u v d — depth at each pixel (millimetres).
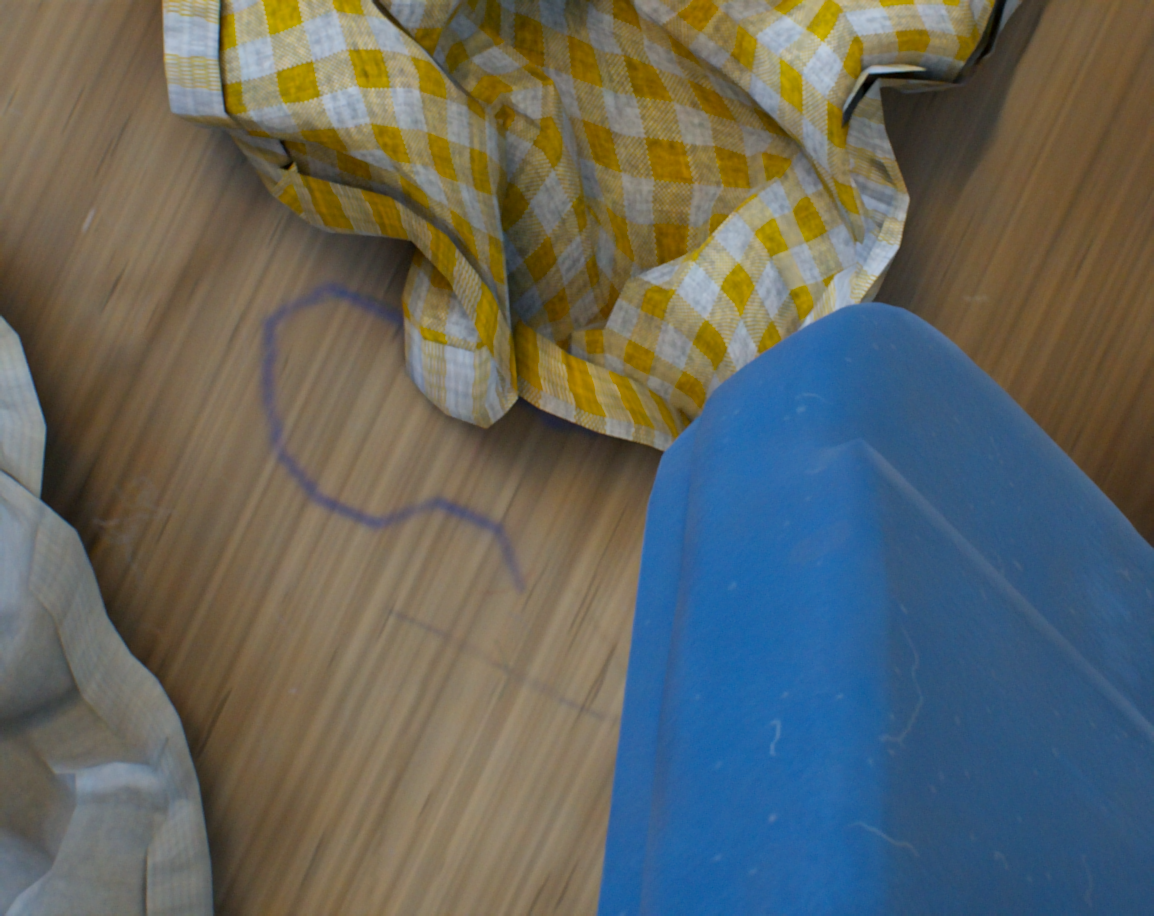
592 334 261
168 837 258
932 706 99
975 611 108
